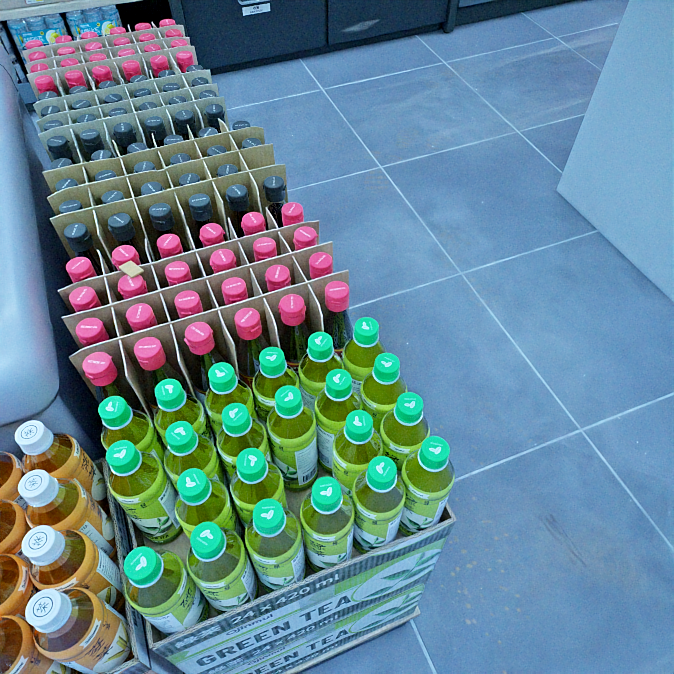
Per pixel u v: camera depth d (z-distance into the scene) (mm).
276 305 761
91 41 1149
